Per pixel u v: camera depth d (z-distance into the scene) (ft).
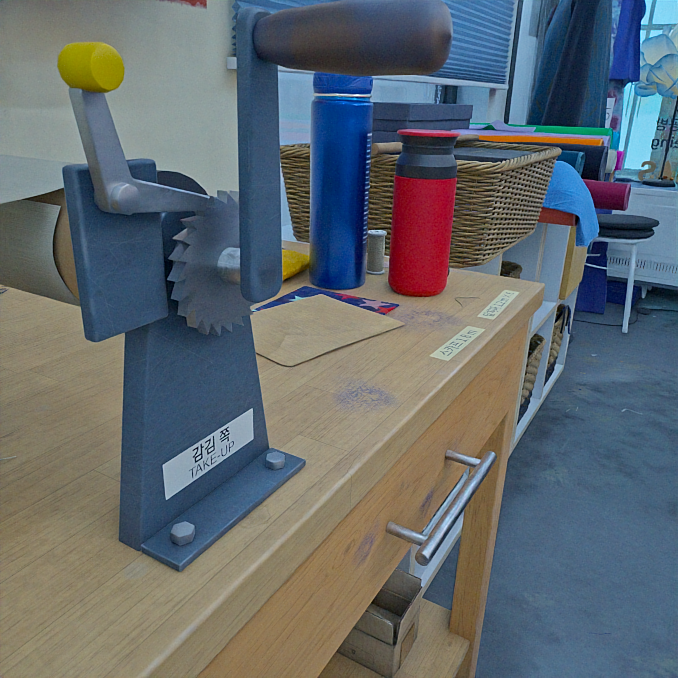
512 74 7.783
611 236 9.180
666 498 5.611
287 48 0.779
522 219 3.798
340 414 1.515
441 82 5.623
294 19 0.763
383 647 2.998
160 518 1.070
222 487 1.195
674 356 8.791
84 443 1.359
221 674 1.036
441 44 0.700
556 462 6.121
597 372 8.194
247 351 1.187
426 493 1.849
